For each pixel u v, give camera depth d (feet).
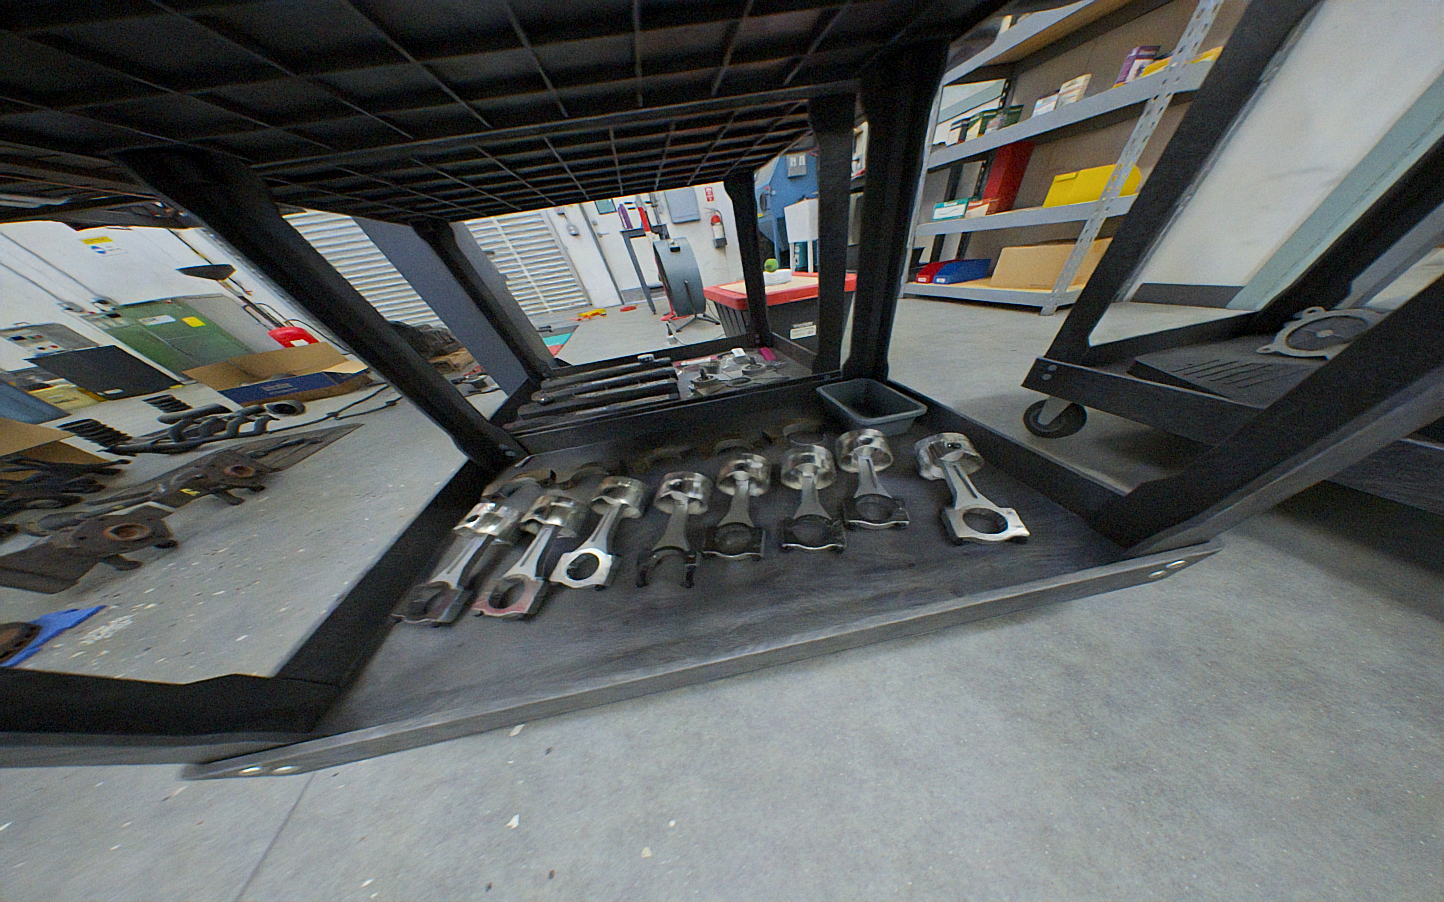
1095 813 1.035
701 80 1.286
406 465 3.937
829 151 1.687
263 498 3.724
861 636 0.981
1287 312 2.469
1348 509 1.782
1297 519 1.774
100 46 0.725
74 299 12.117
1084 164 5.296
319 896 1.115
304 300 1.511
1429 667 1.211
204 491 3.450
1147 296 5.179
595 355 7.558
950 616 0.993
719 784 1.211
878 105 1.445
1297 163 3.716
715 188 13.838
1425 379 0.549
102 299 12.166
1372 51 3.183
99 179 4.024
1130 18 4.324
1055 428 2.562
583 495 1.997
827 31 1.048
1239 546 1.693
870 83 1.392
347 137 1.272
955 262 7.070
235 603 2.362
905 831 1.058
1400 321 0.627
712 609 1.245
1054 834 1.012
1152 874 0.931
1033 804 1.068
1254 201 4.046
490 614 1.302
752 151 2.384
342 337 1.625
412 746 1.011
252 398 7.466
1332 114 3.452
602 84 1.200
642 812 1.178
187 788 1.436
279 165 1.353
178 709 0.859
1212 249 4.462
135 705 0.806
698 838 1.107
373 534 2.841
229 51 0.793
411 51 0.873
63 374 11.663
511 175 2.045
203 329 12.234
